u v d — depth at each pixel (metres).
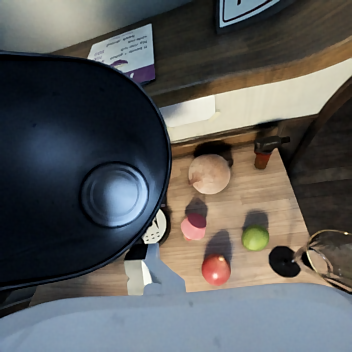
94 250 0.111
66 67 0.091
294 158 0.743
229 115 0.526
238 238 0.499
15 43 0.341
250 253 0.475
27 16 0.312
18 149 0.118
